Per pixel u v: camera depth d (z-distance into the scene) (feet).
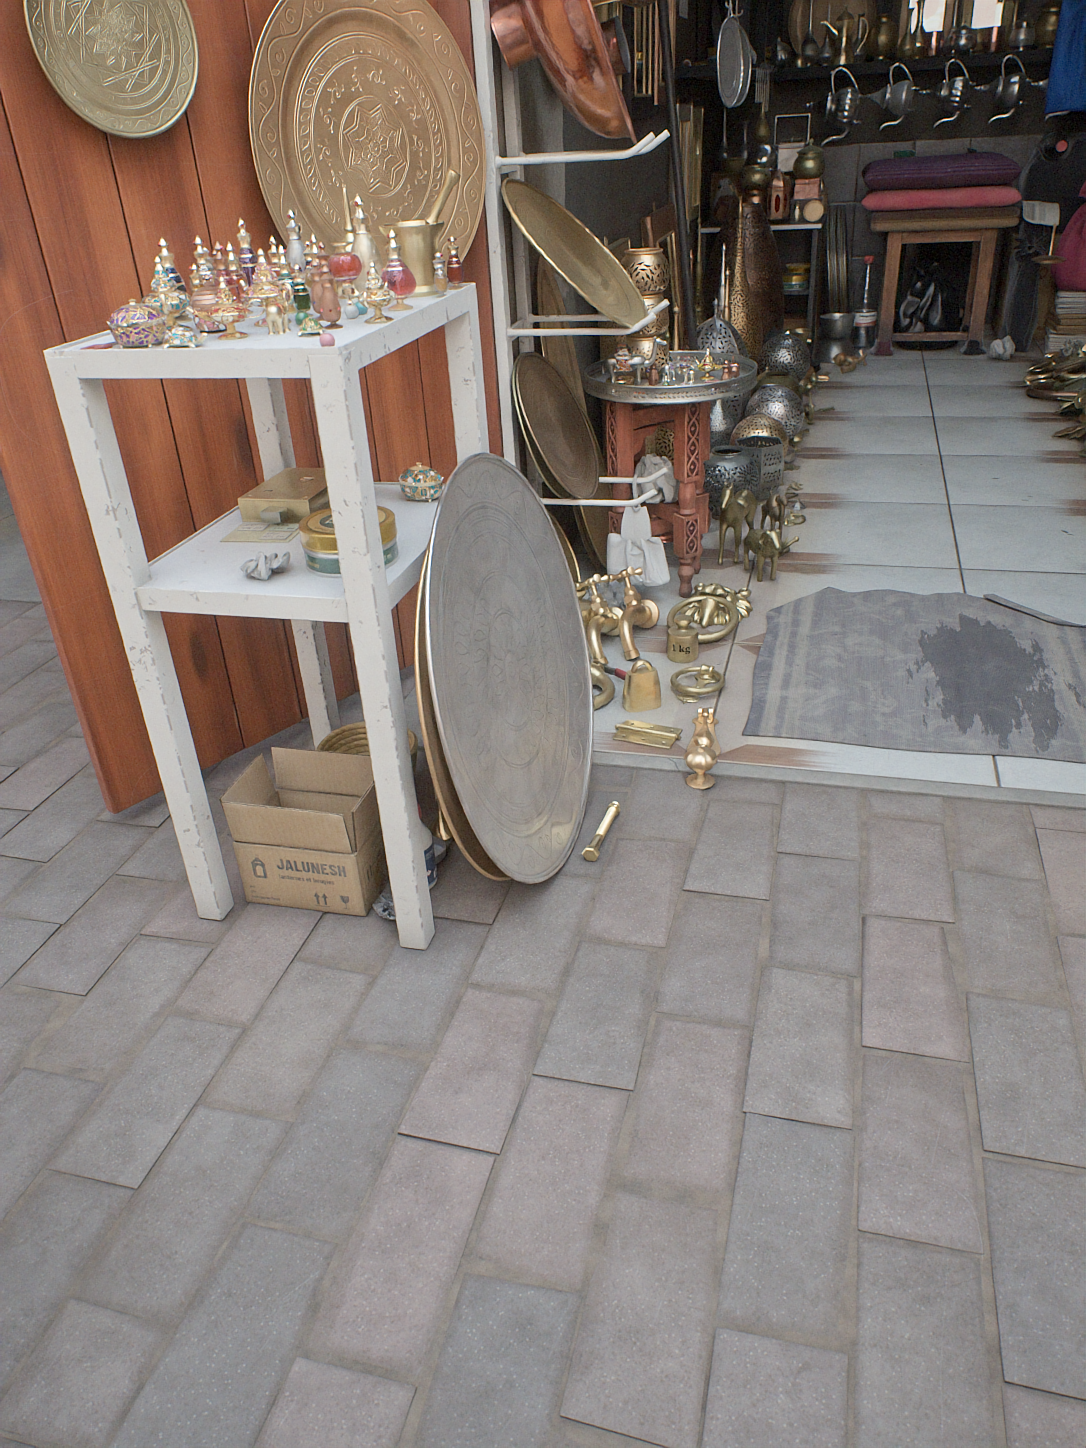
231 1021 3.778
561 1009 3.717
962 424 9.875
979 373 11.593
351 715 5.677
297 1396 2.629
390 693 3.485
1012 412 10.133
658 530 6.789
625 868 4.390
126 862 4.654
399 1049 3.617
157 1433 2.573
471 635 3.879
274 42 4.237
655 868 4.376
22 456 4.065
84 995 3.932
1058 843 4.358
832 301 12.747
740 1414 2.533
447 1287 2.863
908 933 3.952
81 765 5.393
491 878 4.005
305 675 4.921
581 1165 3.162
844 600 6.550
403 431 5.443
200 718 5.019
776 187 11.663
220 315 3.168
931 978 3.743
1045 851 4.325
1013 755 4.934
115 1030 3.764
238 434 4.735
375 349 3.169
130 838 4.793
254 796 4.335
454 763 3.575
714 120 12.911
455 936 4.080
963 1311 2.721
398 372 5.309
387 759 3.611
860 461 9.064
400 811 3.709
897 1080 3.372
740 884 4.251
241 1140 3.312
